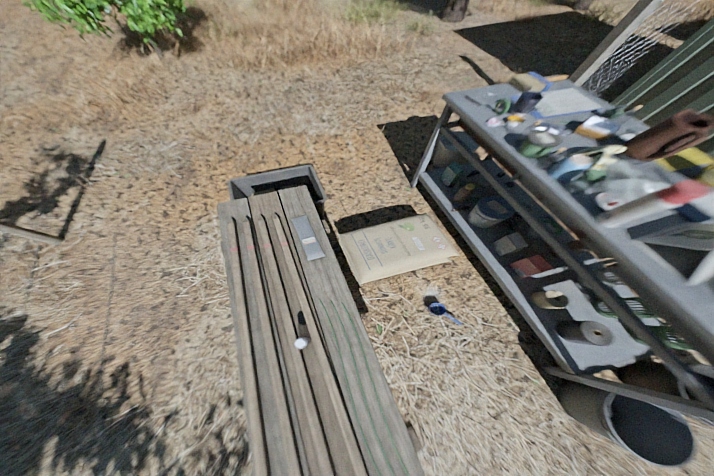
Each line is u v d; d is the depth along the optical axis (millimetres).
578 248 1155
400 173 1910
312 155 2041
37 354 1264
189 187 1874
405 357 1224
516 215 1431
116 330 1323
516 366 1198
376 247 1303
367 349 721
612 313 1080
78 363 1240
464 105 1047
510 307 1349
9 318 1367
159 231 1661
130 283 1465
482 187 1553
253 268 840
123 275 1493
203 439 1068
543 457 1015
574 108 1011
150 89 2454
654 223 712
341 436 616
